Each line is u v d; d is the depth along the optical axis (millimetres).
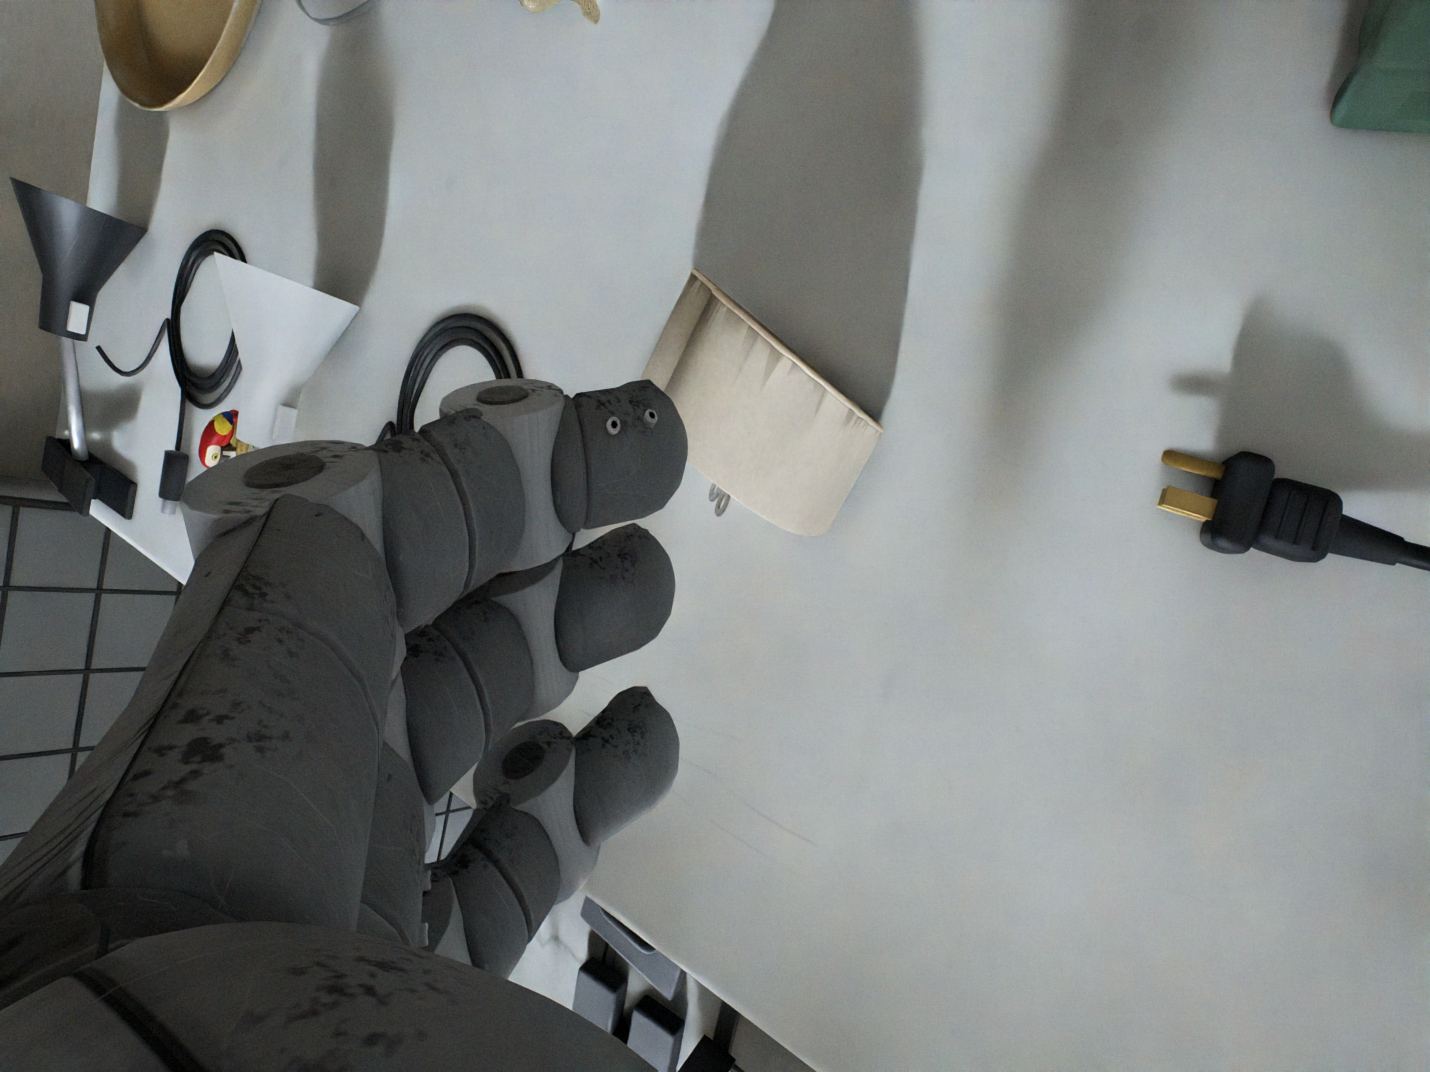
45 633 812
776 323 366
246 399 473
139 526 646
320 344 479
